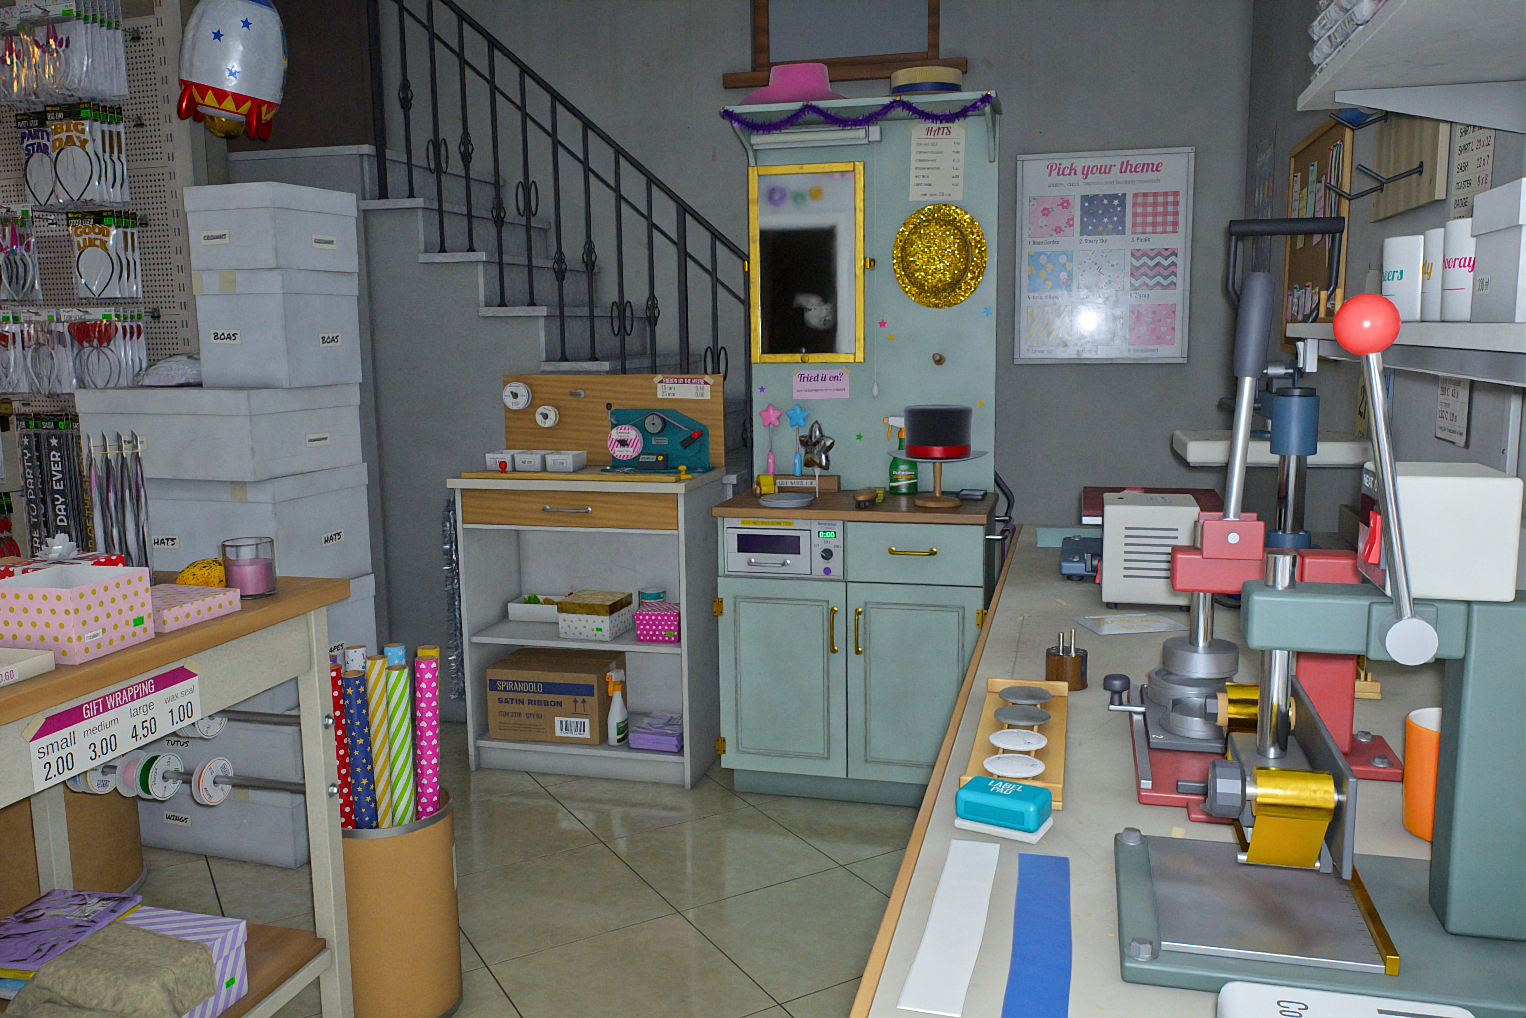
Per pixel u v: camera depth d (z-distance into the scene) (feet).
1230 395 13.934
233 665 6.170
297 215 9.608
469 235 12.774
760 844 10.259
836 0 14.675
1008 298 14.398
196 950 6.082
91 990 5.828
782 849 10.155
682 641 11.289
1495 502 2.482
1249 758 2.729
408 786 7.397
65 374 10.805
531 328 12.665
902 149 11.230
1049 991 2.540
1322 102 5.120
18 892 8.865
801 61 14.797
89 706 5.275
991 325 11.259
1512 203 3.049
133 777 7.201
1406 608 2.481
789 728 10.970
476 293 12.764
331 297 10.073
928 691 10.593
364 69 15.870
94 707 5.302
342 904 7.086
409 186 12.865
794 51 14.888
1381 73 4.532
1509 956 2.558
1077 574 6.551
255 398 9.336
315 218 9.798
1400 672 4.804
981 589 10.354
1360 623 2.593
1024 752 3.889
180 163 10.832
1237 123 13.503
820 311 11.346
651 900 9.280
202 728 7.018
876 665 10.678
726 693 11.084
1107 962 2.656
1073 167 13.983
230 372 9.736
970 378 11.378
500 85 15.605
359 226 12.921
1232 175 13.593
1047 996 2.521
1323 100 5.073
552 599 12.581
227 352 9.717
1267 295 3.667
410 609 13.520
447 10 15.638
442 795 7.964
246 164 13.153
